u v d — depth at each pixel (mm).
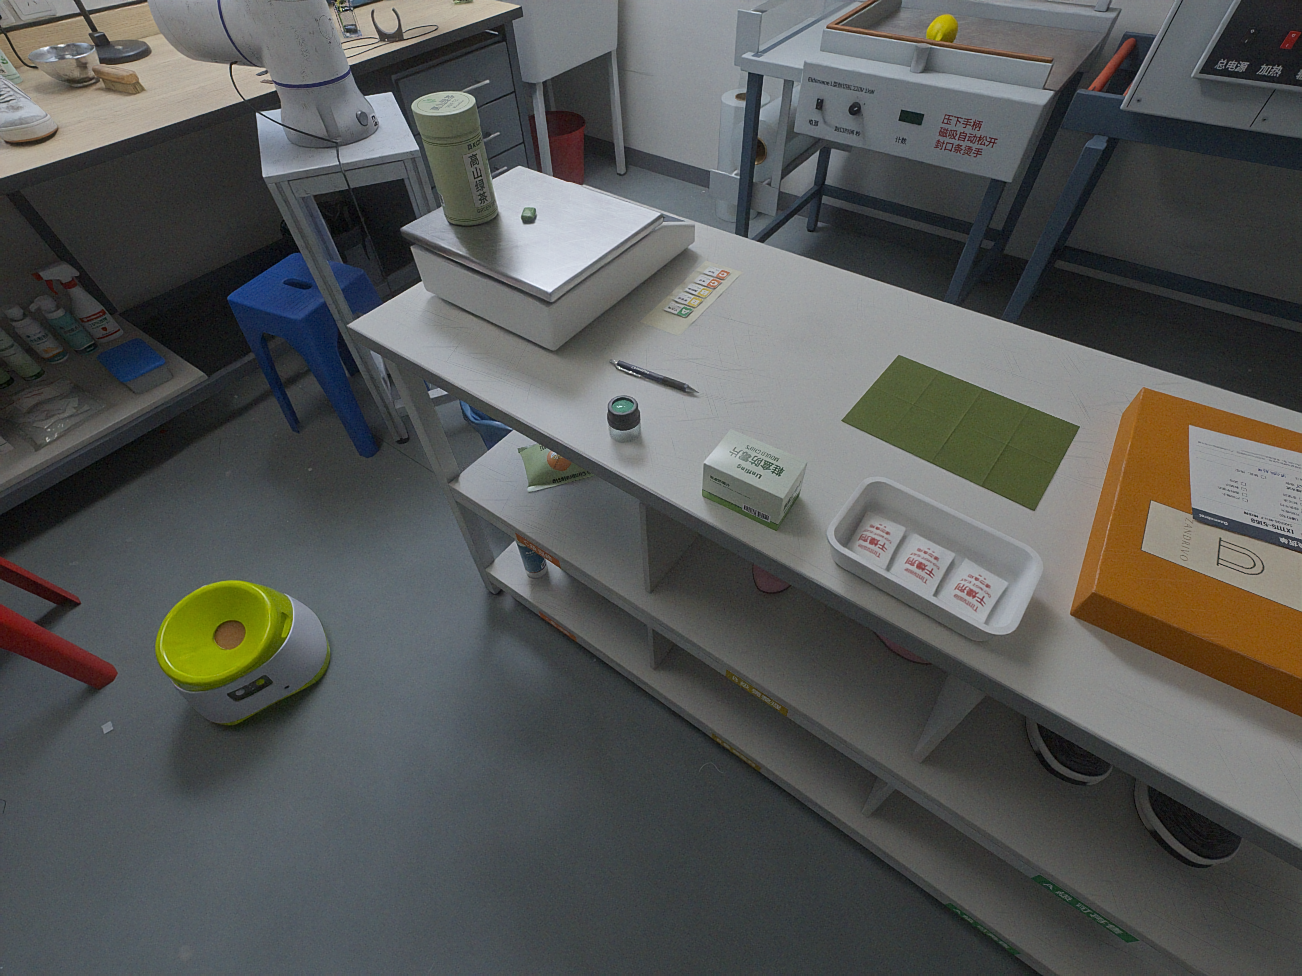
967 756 881
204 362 2188
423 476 1827
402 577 1606
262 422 1988
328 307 1537
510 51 2141
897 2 1922
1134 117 1436
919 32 1794
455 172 867
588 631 1354
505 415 834
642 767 1296
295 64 1285
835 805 1126
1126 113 1439
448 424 1965
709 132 2773
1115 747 543
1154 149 1950
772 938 1111
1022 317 2251
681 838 1212
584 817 1240
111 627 1536
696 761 1302
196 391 1837
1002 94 1472
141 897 1178
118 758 1338
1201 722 554
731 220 2735
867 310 956
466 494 1207
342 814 1255
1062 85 1513
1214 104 1301
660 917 1134
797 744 1194
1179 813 784
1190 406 741
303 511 1753
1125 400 815
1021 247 2330
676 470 755
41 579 1498
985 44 1711
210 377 1870
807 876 1169
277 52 1270
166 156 2077
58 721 1393
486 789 1277
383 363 1976
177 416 2014
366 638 1499
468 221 920
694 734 1337
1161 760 535
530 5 2216
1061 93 1911
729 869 1178
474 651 1470
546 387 858
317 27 1269
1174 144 1426
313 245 1426
